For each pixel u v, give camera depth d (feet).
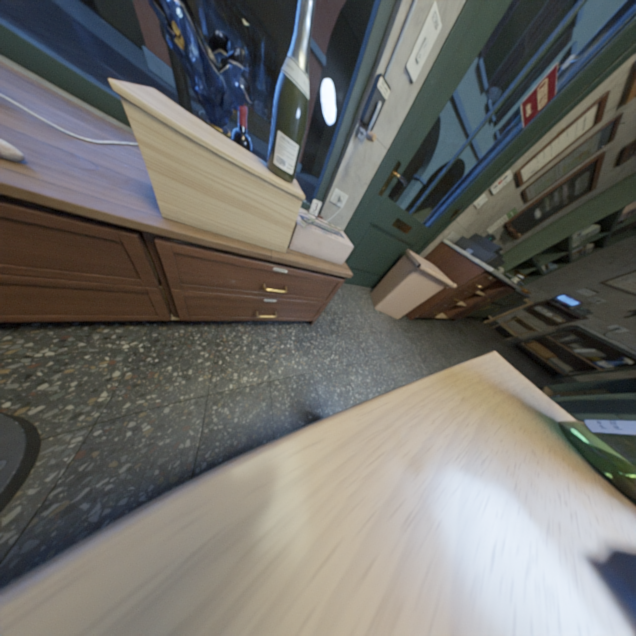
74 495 1.445
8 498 1.362
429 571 0.268
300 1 1.099
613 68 3.500
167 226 1.393
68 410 1.658
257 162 1.550
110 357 1.970
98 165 1.516
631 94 3.997
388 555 0.254
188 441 1.792
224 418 2.021
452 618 0.255
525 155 4.233
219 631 0.178
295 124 1.334
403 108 2.766
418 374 4.441
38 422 1.581
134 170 1.710
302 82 1.231
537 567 0.353
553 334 11.056
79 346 1.943
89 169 1.435
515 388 0.875
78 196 1.211
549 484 0.514
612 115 4.273
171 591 0.177
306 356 3.143
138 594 0.172
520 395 0.843
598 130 4.403
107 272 1.551
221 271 1.857
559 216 6.973
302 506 0.239
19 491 1.407
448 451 0.416
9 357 1.755
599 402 5.392
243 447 1.936
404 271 5.016
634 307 9.511
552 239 7.103
